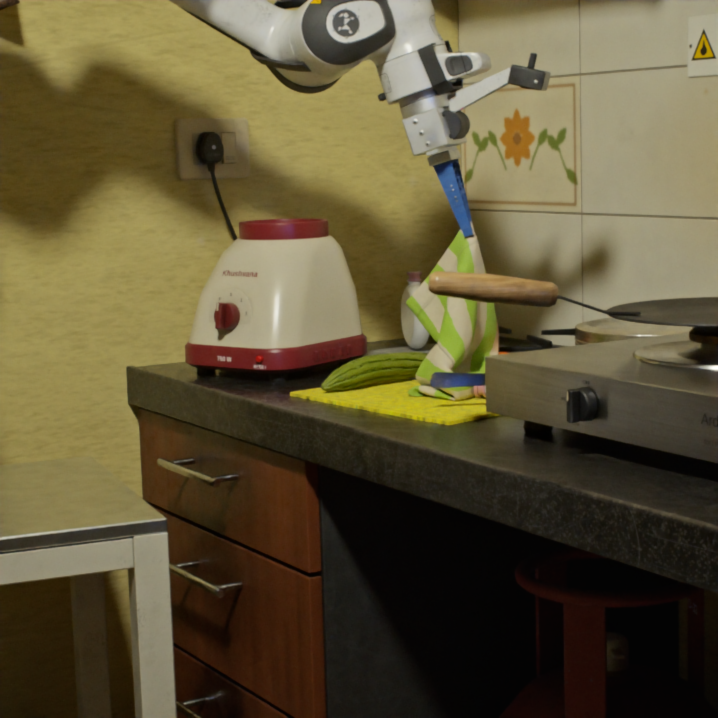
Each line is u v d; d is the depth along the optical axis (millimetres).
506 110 2368
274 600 1915
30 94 2108
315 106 2338
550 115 2278
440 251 2483
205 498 2061
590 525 1348
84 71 2144
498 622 1981
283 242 2087
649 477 1410
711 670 2101
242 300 2060
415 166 2442
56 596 2200
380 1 1802
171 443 2139
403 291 2308
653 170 2101
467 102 1848
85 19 2137
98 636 2033
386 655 1896
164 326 2245
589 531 1350
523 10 2309
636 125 2121
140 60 2185
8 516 1713
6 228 2109
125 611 2258
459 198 1867
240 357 2052
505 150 2379
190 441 2084
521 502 1432
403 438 1630
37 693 2199
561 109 2255
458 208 1871
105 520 1682
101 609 2030
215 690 2093
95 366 2196
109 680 2046
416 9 1827
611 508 1322
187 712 2073
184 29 2215
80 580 2015
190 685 2163
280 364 2030
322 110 2345
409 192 2441
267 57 1899
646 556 1289
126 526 1668
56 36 2118
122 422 2226
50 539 1639
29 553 1634
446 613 1937
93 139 2161
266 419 1856
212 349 2081
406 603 1904
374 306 2428
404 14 1822
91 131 2158
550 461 1493
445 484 1538
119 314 2207
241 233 2130
